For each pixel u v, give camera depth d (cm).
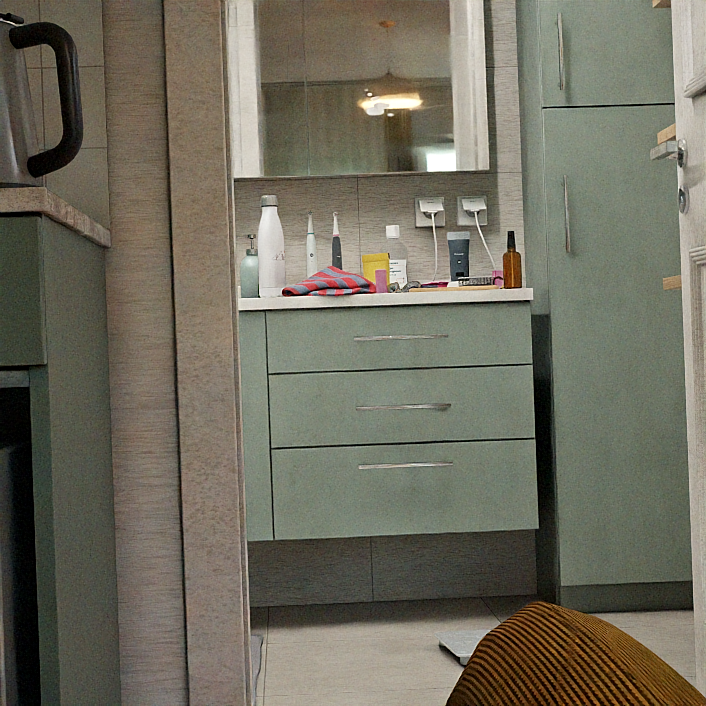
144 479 197.9
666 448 419.3
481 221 452.9
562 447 418.0
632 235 418.9
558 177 418.1
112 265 197.7
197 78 196.8
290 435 407.9
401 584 456.2
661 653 366.4
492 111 457.6
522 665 27.2
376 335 408.9
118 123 197.8
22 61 174.5
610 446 418.6
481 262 457.4
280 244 410.8
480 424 410.1
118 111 197.8
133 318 197.8
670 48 419.5
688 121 291.3
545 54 418.0
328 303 407.2
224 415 196.9
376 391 408.9
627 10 419.0
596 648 25.0
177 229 196.7
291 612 442.7
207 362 196.8
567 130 418.2
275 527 407.7
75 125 170.7
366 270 435.4
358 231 455.9
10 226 144.4
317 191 455.3
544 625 29.0
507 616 423.4
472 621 417.7
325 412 408.3
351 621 424.6
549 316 420.0
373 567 455.9
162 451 198.0
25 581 162.6
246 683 198.4
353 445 453.8
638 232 419.0
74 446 162.4
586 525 418.3
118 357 197.8
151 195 198.0
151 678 197.9
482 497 410.1
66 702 150.1
